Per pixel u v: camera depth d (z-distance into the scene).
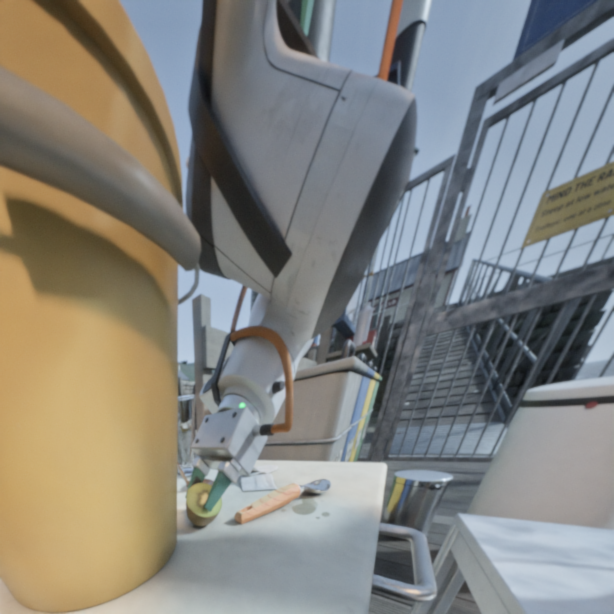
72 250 0.097
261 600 0.169
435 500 1.047
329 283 0.172
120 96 0.092
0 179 0.080
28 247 0.090
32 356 0.104
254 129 0.146
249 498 0.369
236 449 0.240
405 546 1.109
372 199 0.140
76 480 0.135
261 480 0.424
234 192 0.160
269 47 0.136
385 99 0.128
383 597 0.853
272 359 0.229
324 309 0.193
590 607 0.230
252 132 0.147
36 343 0.102
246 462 0.252
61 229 0.092
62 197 0.089
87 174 0.078
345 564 0.193
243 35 0.123
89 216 0.096
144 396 0.144
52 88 0.079
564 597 0.243
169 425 0.180
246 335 0.235
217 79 0.135
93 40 0.082
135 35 0.089
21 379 0.106
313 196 0.148
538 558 0.298
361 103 0.130
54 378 0.110
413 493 1.074
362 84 0.131
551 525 0.356
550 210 1.342
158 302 0.136
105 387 0.124
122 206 0.089
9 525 0.141
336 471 0.441
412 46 2.585
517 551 0.315
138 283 0.120
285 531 0.257
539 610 0.234
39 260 0.092
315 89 0.134
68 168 0.075
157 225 0.101
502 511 0.788
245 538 0.254
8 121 0.065
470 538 0.364
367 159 0.134
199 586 0.192
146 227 0.099
